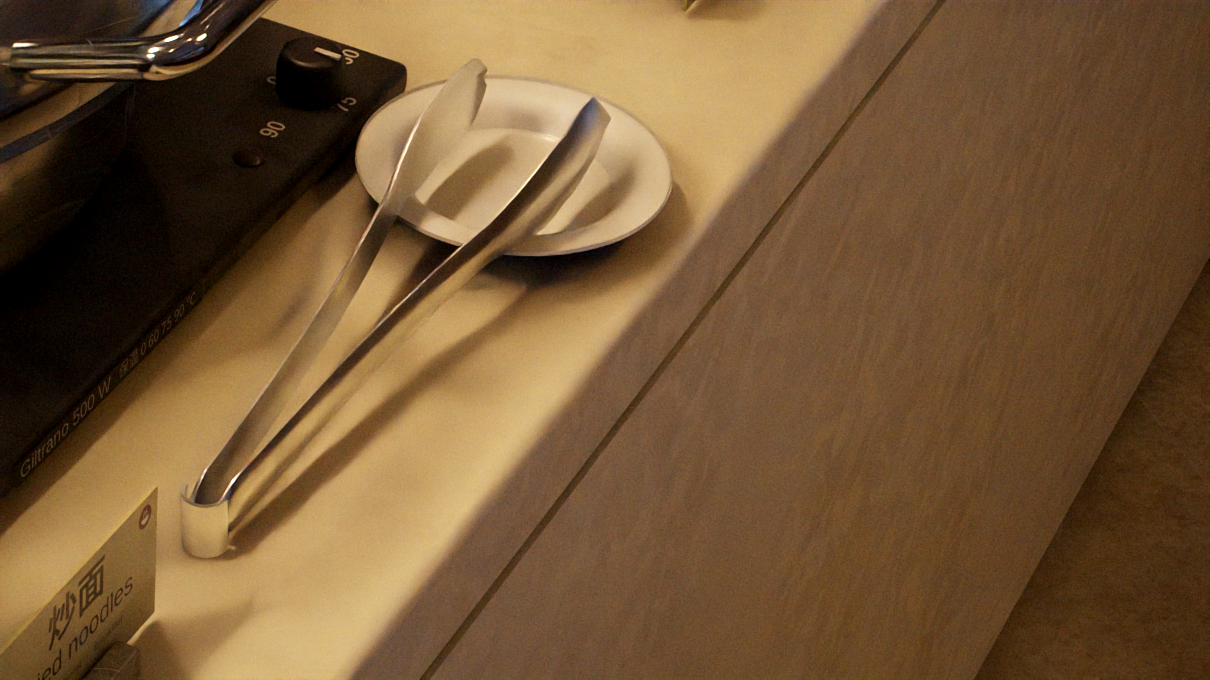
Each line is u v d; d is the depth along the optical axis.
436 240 1.255
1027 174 1.837
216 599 1.087
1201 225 2.532
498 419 1.175
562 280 1.243
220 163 1.249
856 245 1.517
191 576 1.095
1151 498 2.548
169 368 1.179
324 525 1.121
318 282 1.227
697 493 1.395
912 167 1.572
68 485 1.125
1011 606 2.266
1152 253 2.349
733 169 1.313
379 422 1.167
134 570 1.050
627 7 1.399
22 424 1.119
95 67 1.056
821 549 1.653
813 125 1.380
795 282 1.435
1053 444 2.213
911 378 1.723
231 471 1.127
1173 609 2.449
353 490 1.137
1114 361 2.345
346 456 1.151
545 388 1.191
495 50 1.363
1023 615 2.427
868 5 1.421
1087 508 2.531
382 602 1.094
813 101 1.368
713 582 1.470
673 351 1.300
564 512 1.226
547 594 1.239
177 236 1.210
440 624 1.133
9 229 1.148
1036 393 2.089
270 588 1.094
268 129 1.269
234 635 1.075
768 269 1.386
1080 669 2.387
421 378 1.189
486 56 1.359
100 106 1.114
